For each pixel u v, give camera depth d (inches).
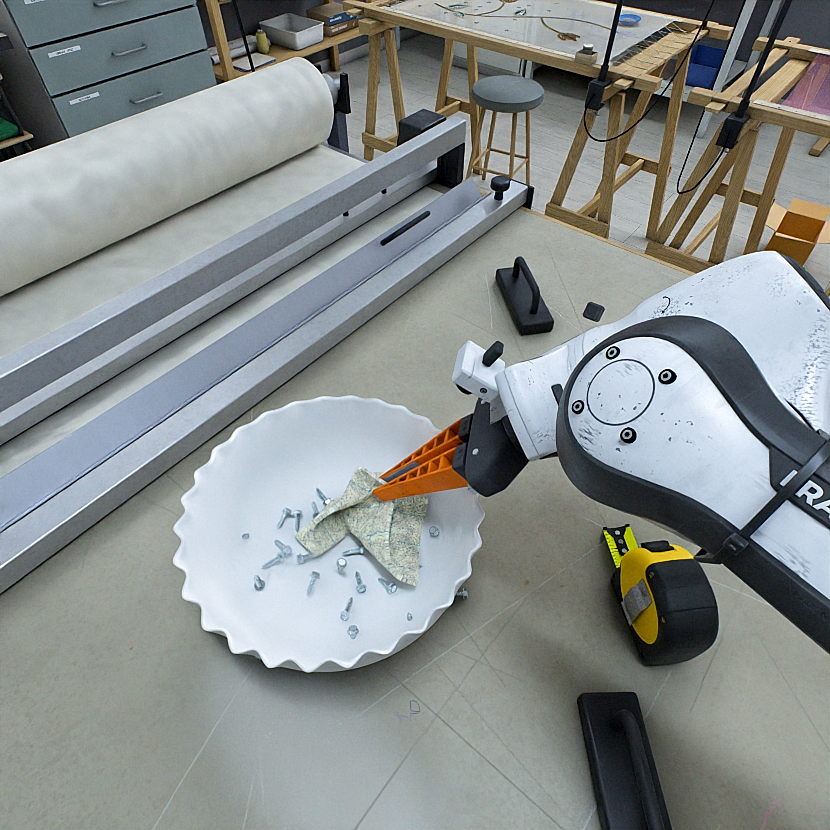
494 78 97.85
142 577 22.68
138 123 35.84
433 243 35.81
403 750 18.78
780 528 8.17
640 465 9.58
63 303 34.02
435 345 31.60
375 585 22.00
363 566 22.54
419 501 23.19
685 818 17.65
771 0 126.41
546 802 17.89
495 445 17.32
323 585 22.01
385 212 40.70
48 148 33.34
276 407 28.57
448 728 19.20
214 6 107.38
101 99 95.54
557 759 18.64
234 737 19.02
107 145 34.36
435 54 163.16
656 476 9.42
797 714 19.56
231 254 29.09
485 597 22.17
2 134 85.52
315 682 20.13
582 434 10.42
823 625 7.63
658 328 10.22
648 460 9.48
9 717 19.44
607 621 21.58
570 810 17.76
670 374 9.45
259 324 30.36
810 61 73.18
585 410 10.41
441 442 20.70
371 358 30.91
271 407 28.56
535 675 20.31
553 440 14.13
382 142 99.43
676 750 18.83
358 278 34.18
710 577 22.75
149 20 95.47
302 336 30.06
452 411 28.43
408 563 21.86
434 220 38.00
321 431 24.29
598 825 17.52
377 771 18.40
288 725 19.25
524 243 38.20
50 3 84.36
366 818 17.60
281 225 30.78
